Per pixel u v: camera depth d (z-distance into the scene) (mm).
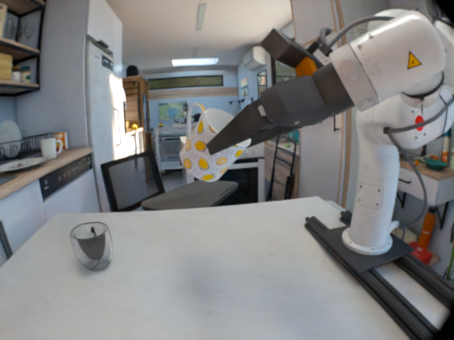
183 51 3987
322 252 512
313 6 1173
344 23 1003
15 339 232
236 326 330
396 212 1234
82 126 1325
